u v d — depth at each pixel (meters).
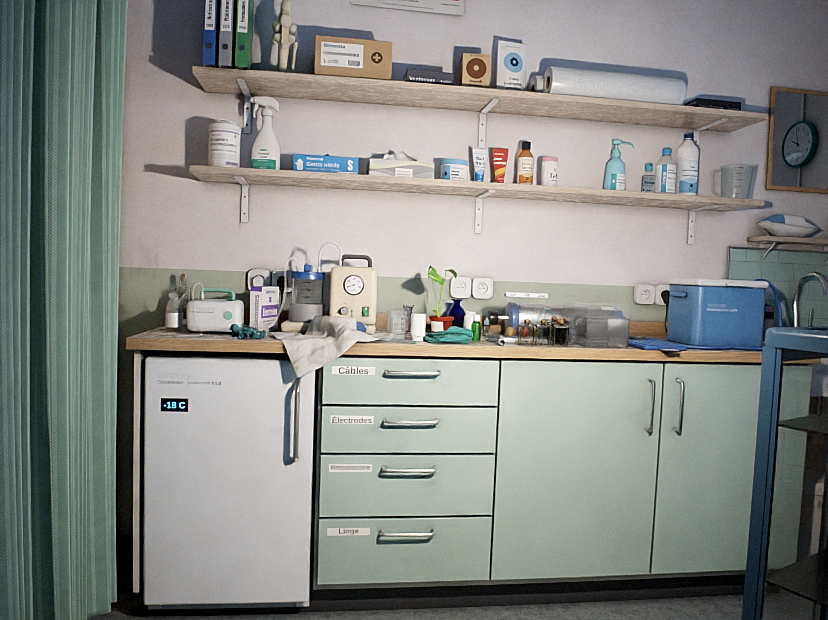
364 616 2.039
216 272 2.350
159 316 2.331
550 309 2.356
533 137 2.483
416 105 2.388
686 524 2.136
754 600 1.313
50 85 1.325
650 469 2.107
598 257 2.546
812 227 2.557
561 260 2.526
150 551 1.914
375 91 2.223
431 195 2.442
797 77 2.621
